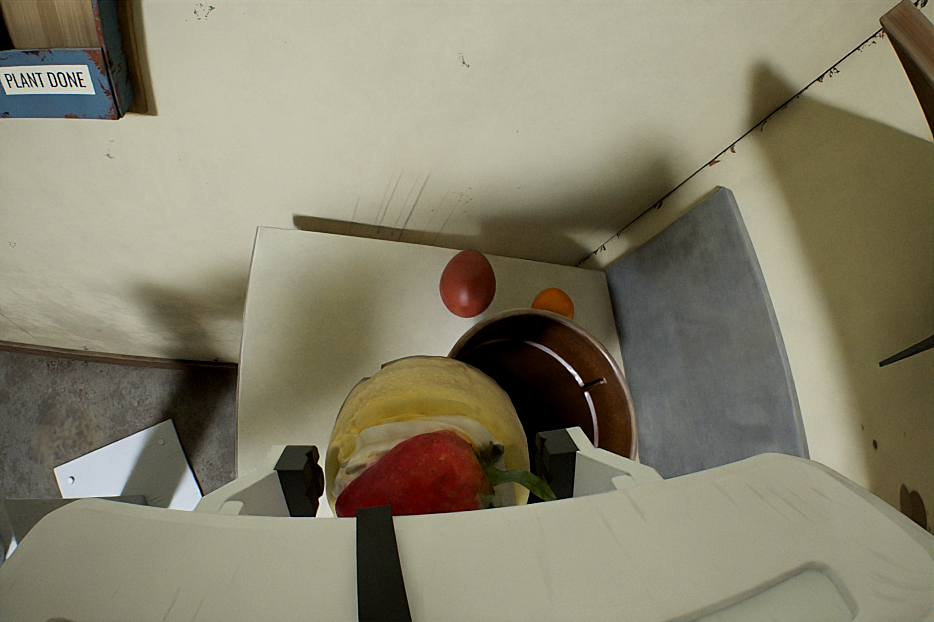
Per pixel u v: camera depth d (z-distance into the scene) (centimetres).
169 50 21.5
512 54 30.0
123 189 32.9
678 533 7.2
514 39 28.7
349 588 5.8
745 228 40.6
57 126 22.1
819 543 6.2
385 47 27.5
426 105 33.9
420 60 29.3
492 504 12.4
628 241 57.7
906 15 10.6
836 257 31.9
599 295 57.1
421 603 5.7
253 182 38.3
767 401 35.8
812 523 6.8
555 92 34.4
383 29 26.0
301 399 34.2
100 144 26.4
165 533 5.9
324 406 35.1
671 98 35.8
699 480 8.9
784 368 34.6
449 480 10.5
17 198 26.4
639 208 54.0
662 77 33.3
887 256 27.4
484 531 7.5
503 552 6.9
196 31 21.1
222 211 41.3
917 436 23.7
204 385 95.9
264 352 34.0
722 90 34.7
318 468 12.1
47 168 25.5
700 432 42.4
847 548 5.9
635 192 50.4
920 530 5.2
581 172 45.8
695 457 42.5
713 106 36.8
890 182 26.9
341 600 5.5
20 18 11.6
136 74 21.6
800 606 5.2
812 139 33.7
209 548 5.9
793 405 33.4
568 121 38.0
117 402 80.2
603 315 56.1
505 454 13.5
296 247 39.0
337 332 38.2
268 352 34.2
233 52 24.0
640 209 54.3
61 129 22.6
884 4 22.7
